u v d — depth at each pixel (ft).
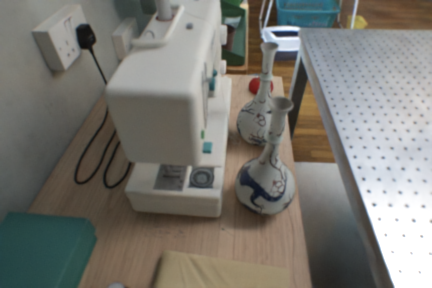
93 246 1.566
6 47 1.563
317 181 3.917
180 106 1.077
